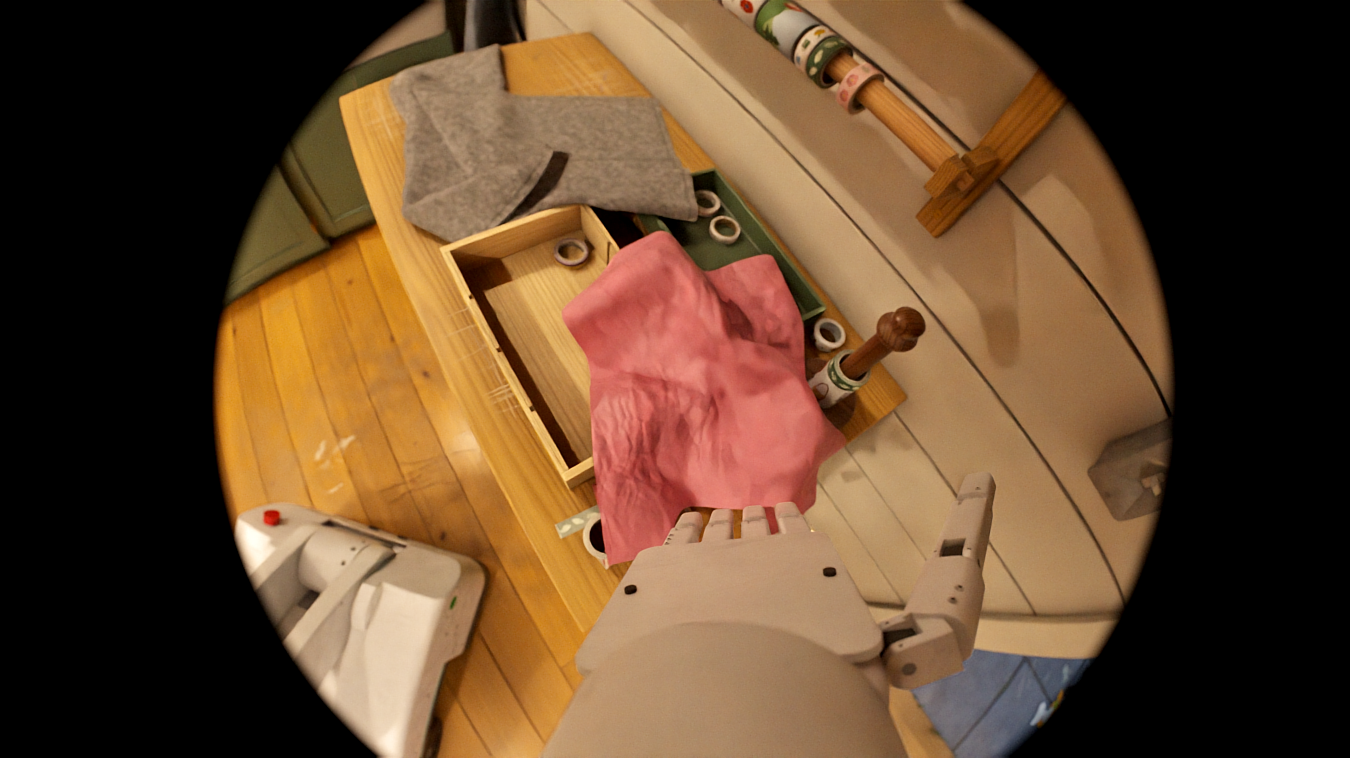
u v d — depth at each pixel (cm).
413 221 44.1
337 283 130.5
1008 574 49.1
